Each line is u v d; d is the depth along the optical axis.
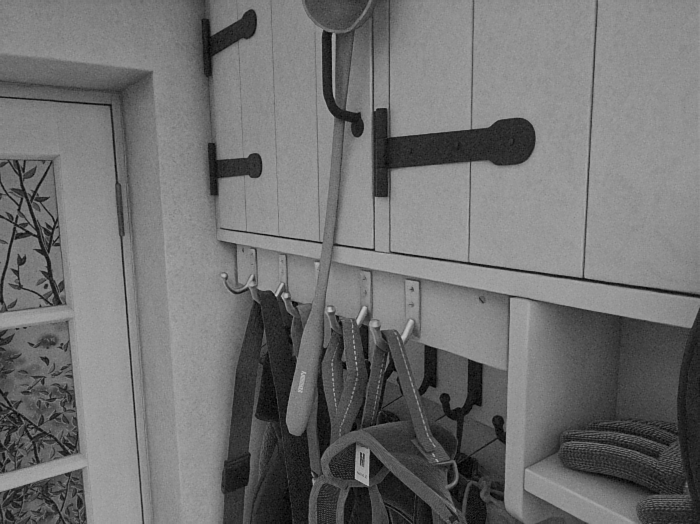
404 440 0.491
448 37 0.448
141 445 1.109
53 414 1.023
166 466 0.995
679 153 0.313
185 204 0.883
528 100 0.392
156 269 0.921
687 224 0.313
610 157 0.346
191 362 0.919
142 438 1.109
